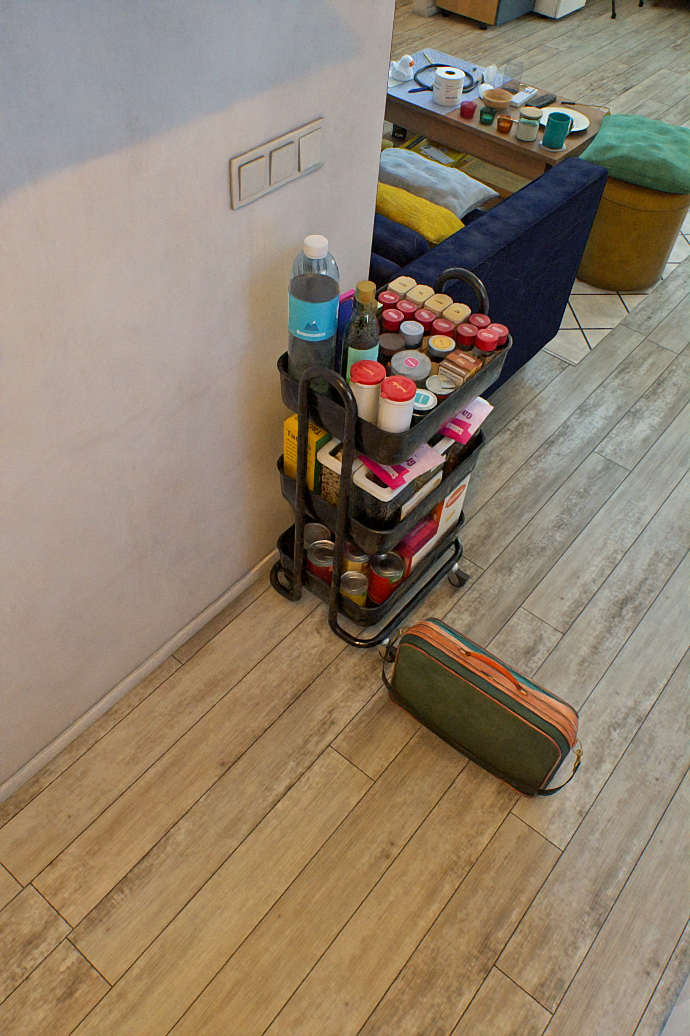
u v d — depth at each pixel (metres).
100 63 0.982
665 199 2.770
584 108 3.102
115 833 1.646
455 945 1.552
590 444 2.498
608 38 4.830
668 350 2.841
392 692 1.818
